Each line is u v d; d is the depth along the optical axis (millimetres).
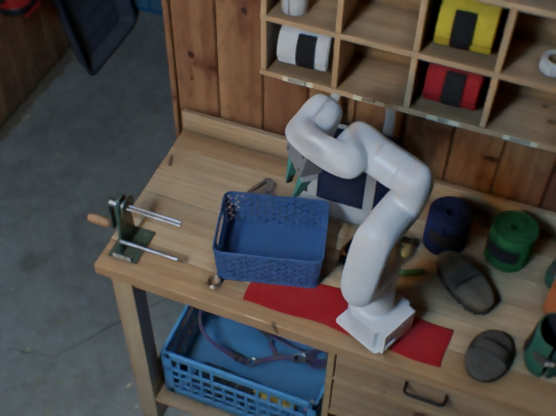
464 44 1774
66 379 2938
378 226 1636
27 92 3832
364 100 1969
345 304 2096
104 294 3168
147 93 3884
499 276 2157
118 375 2951
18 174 3552
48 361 2983
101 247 3310
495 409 2035
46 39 3856
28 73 3795
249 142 2420
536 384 1960
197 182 2351
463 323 2065
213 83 2333
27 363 2977
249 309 2084
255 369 2782
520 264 2145
